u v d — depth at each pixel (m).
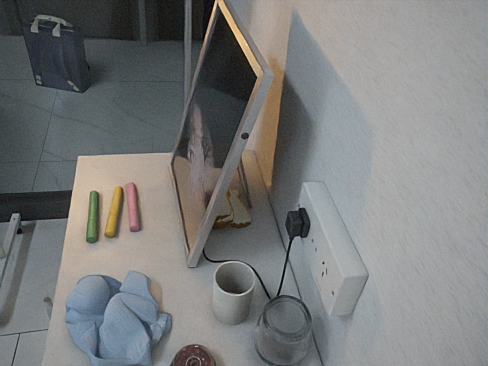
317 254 0.609
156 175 0.999
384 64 0.481
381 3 0.484
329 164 0.639
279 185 0.902
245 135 0.639
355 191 0.561
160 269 0.806
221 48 0.761
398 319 0.477
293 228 0.633
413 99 0.431
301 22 0.733
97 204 0.897
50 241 1.836
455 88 0.374
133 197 0.915
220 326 0.732
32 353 1.489
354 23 0.547
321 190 0.642
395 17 0.458
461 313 0.380
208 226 0.750
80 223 0.871
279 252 0.862
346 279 0.532
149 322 0.713
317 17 0.664
